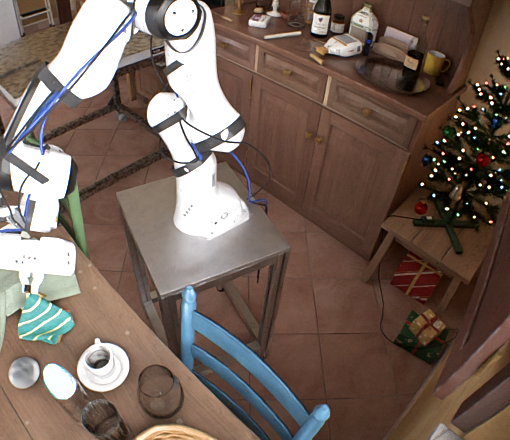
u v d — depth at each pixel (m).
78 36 0.632
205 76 0.849
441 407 0.900
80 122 2.653
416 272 1.892
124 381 0.808
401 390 1.587
